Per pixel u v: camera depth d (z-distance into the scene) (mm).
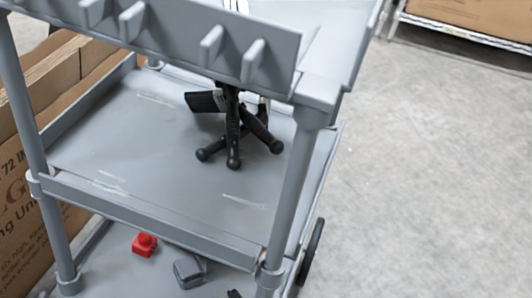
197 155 866
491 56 2521
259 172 884
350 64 559
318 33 603
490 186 1783
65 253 956
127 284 1085
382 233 1544
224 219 793
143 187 819
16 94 680
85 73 1154
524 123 2112
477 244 1568
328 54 569
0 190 997
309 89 504
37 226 1169
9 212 1049
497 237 1603
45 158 789
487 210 1689
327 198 1621
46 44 1250
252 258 704
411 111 2063
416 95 2159
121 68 1010
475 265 1505
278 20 613
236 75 501
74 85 1125
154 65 1077
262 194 845
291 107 1043
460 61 2440
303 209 834
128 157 865
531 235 1632
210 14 465
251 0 643
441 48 2513
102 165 842
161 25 494
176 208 796
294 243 778
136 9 464
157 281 1100
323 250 1462
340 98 964
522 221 1674
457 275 1467
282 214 643
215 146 878
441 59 2429
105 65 1221
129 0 488
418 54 2434
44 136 833
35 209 1137
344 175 1715
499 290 1450
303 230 750
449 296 1408
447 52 2490
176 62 518
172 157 881
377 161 1796
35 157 767
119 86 1011
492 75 2379
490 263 1519
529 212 1712
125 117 942
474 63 2444
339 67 551
